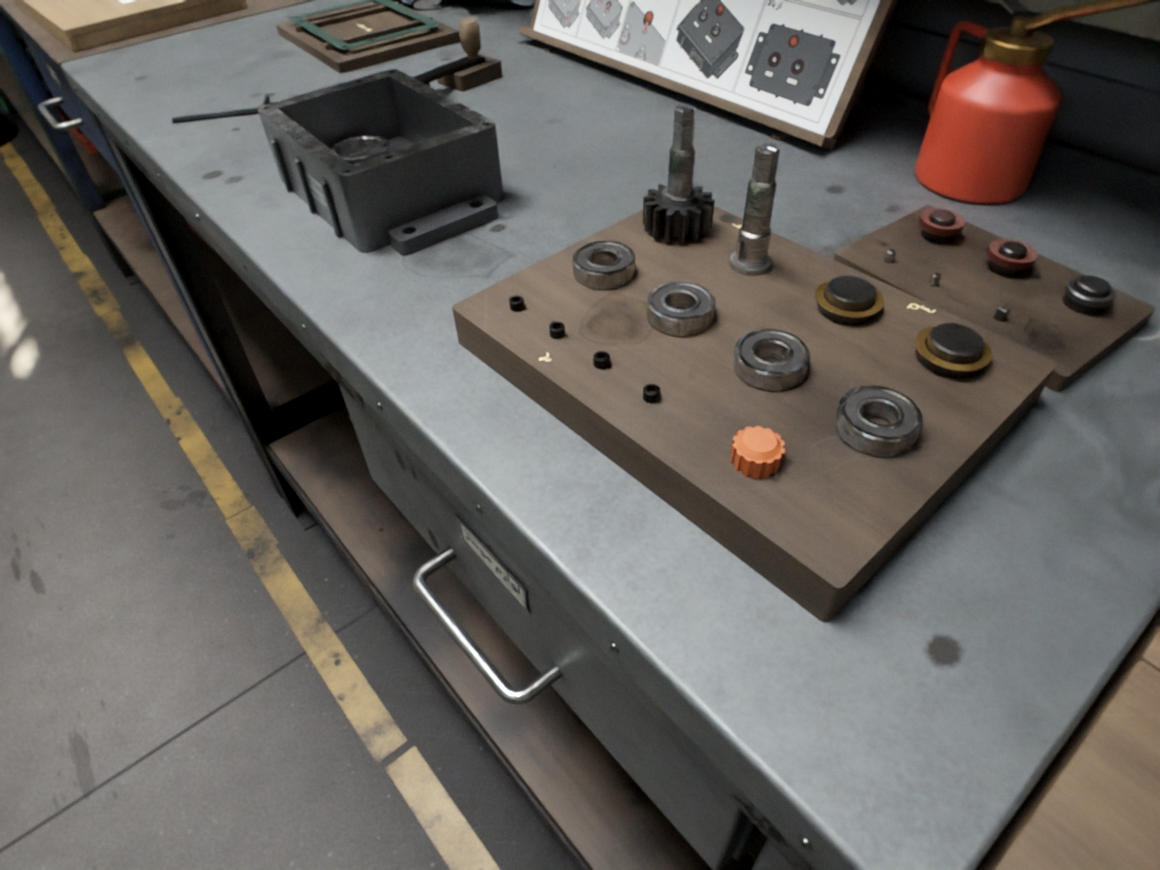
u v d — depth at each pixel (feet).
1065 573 1.100
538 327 1.422
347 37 2.825
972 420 1.207
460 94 2.528
